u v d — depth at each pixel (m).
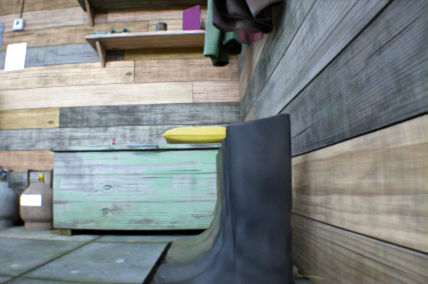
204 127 1.613
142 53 2.062
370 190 0.420
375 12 0.380
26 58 2.038
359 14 0.424
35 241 1.301
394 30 0.344
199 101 2.030
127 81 2.032
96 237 1.484
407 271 0.322
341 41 0.494
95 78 2.030
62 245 1.246
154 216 1.509
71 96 2.011
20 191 1.922
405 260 0.328
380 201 0.392
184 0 2.036
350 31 0.458
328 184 0.579
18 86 2.009
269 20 0.924
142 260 1.031
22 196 1.629
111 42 1.942
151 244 1.324
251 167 0.592
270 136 0.596
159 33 1.871
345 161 0.504
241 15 0.877
